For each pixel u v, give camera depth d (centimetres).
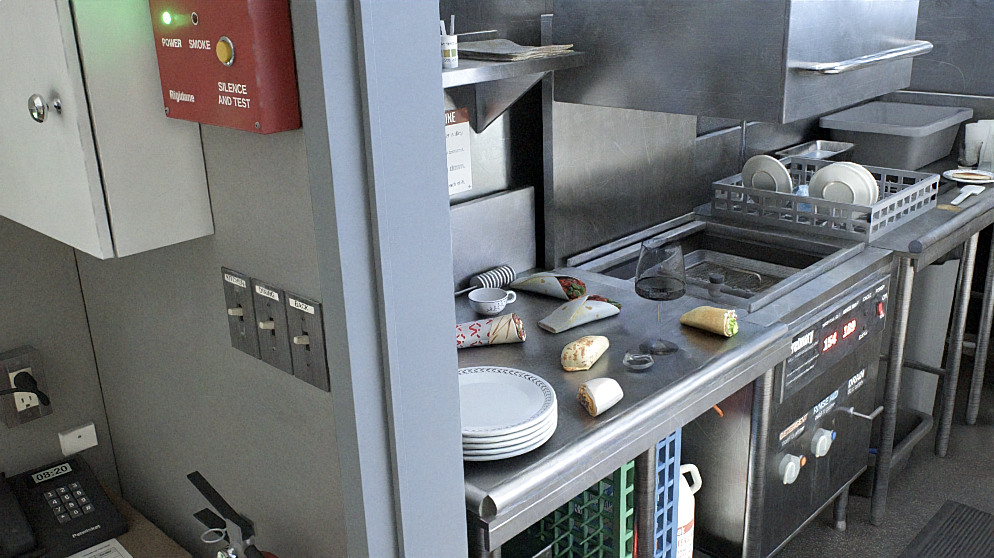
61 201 114.9
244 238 115.4
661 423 161.8
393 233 105.7
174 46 105.0
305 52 95.3
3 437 156.3
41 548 143.0
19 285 153.0
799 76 185.8
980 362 318.6
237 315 121.1
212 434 138.0
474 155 223.8
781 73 182.7
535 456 149.6
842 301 223.0
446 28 208.9
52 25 102.7
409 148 104.8
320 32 93.0
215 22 97.4
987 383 358.3
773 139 321.0
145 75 109.4
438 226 110.6
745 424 210.8
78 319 161.5
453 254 218.5
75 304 160.5
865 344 243.7
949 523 271.7
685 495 209.1
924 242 242.9
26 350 153.4
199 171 117.0
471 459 145.6
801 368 211.7
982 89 353.6
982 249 369.1
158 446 154.9
